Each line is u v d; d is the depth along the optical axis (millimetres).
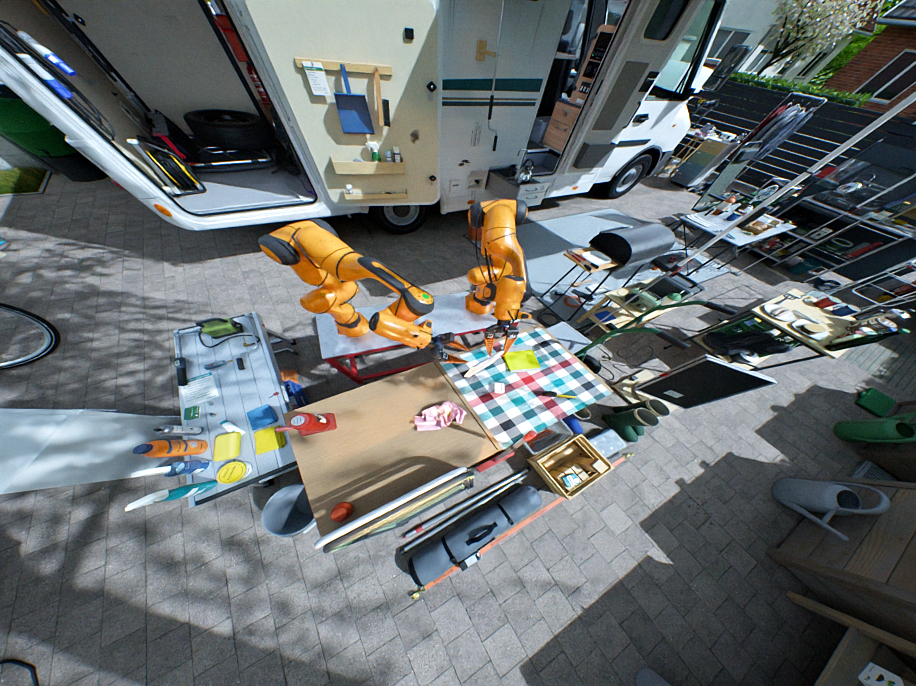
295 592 1166
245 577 1181
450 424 987
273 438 1113
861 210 2579
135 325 1939
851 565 1189
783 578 1354
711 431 1827
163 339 1888
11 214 2595
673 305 1118
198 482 1003
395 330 644
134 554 1194
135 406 1589
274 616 1116
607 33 2020
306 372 1829
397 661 1071
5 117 2470
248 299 2192
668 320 2498
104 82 2058
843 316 1631
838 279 3245
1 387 1587
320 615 1130
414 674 1054
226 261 2454
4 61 1087
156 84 2311
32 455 809
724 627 1220
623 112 2465
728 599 1283
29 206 2699
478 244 3003
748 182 5084
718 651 1170
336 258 602
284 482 1417
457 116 1999
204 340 1388
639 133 3067
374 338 1251
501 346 1237
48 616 1062
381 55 1399
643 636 1178
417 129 1763
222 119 2439
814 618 1268
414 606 1172
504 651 1113
